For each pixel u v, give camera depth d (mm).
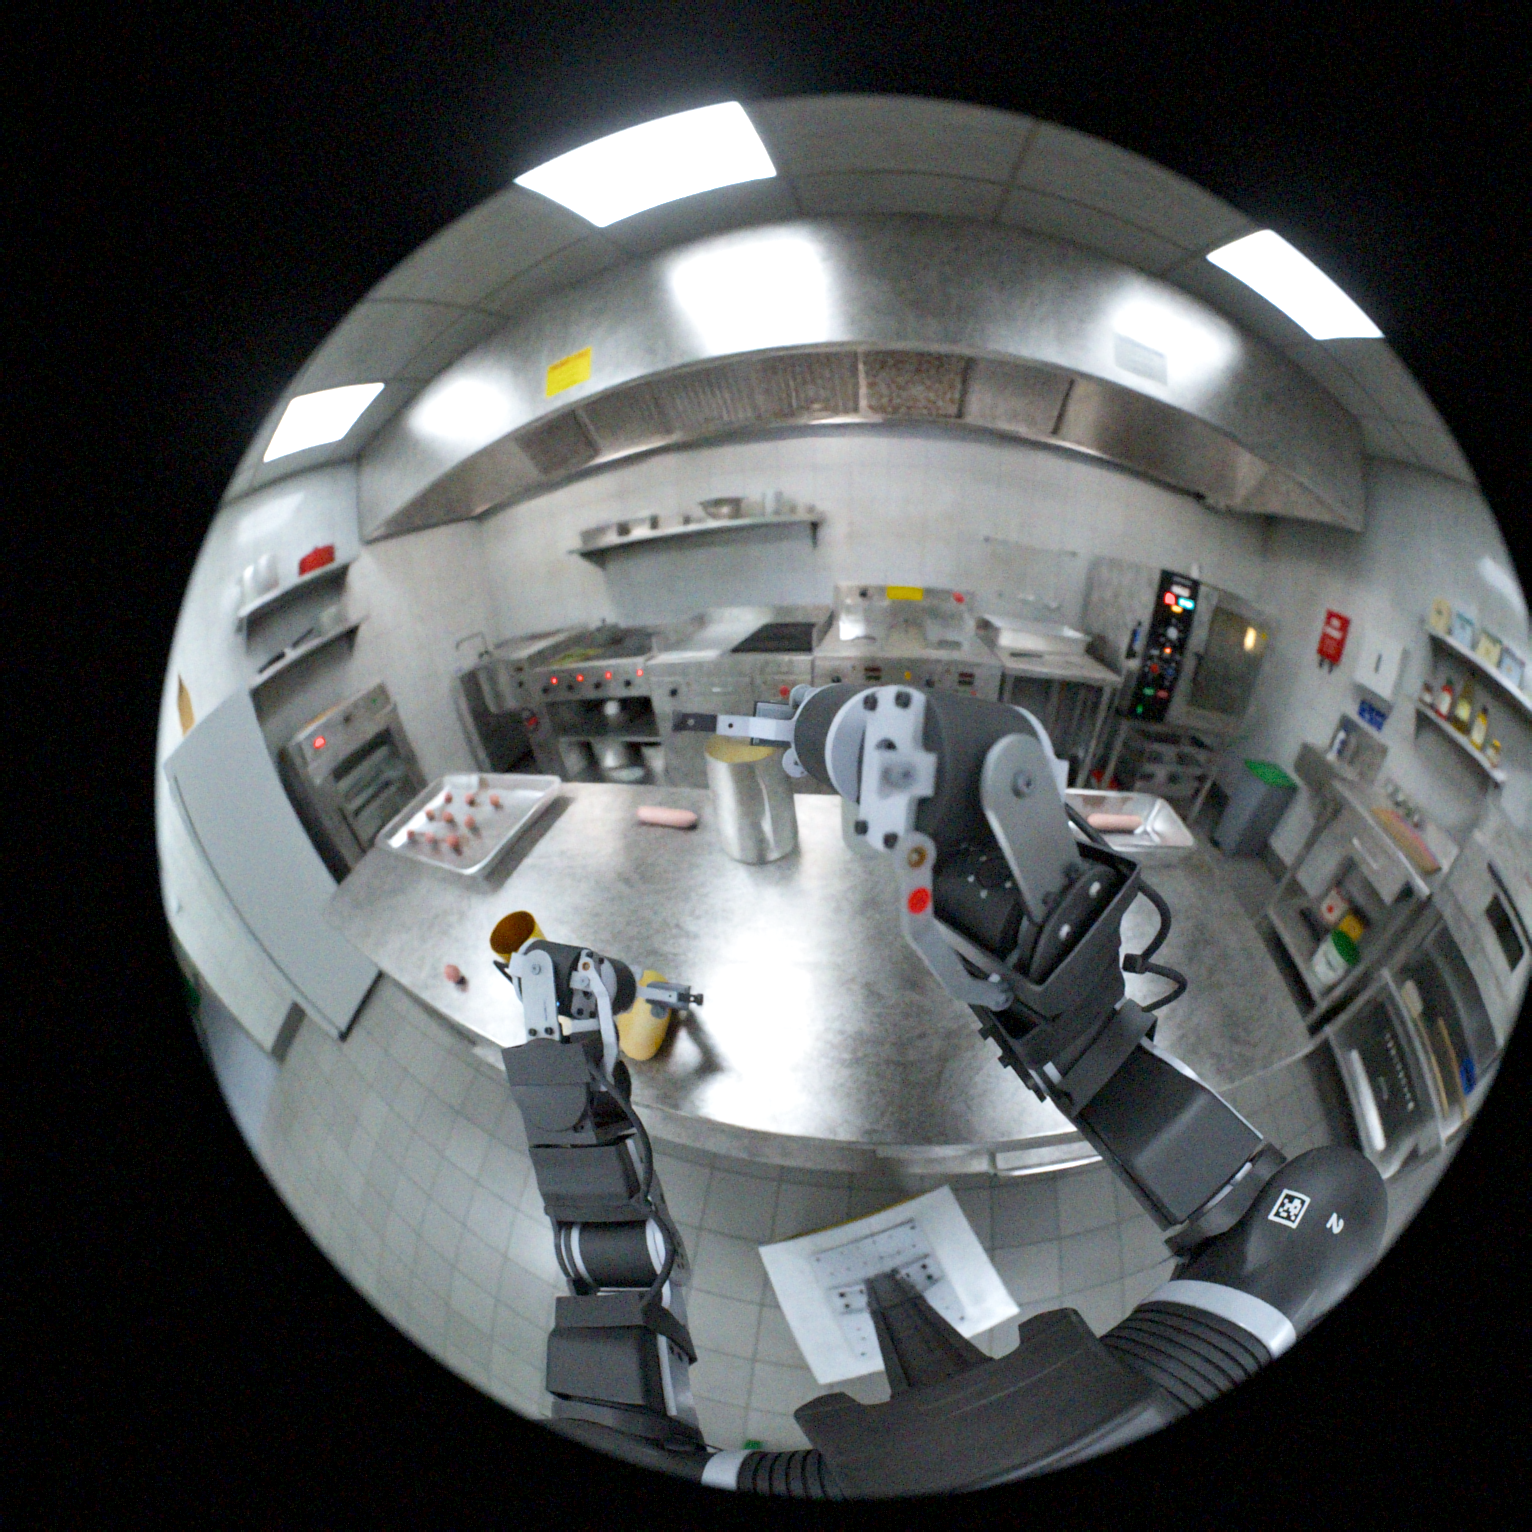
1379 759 936
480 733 2145
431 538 1458
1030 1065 175
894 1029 432
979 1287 359
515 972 217
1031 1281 536
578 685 1796
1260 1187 64
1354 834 810
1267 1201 54
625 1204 151
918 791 116
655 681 1773
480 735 2147
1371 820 724
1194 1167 98
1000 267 496
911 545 2014
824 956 516
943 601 1978
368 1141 413
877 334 709
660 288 552
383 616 1275
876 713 140
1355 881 1073
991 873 167
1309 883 1425
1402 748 773
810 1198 803
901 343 734
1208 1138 104
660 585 2197
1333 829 927
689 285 562
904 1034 426
